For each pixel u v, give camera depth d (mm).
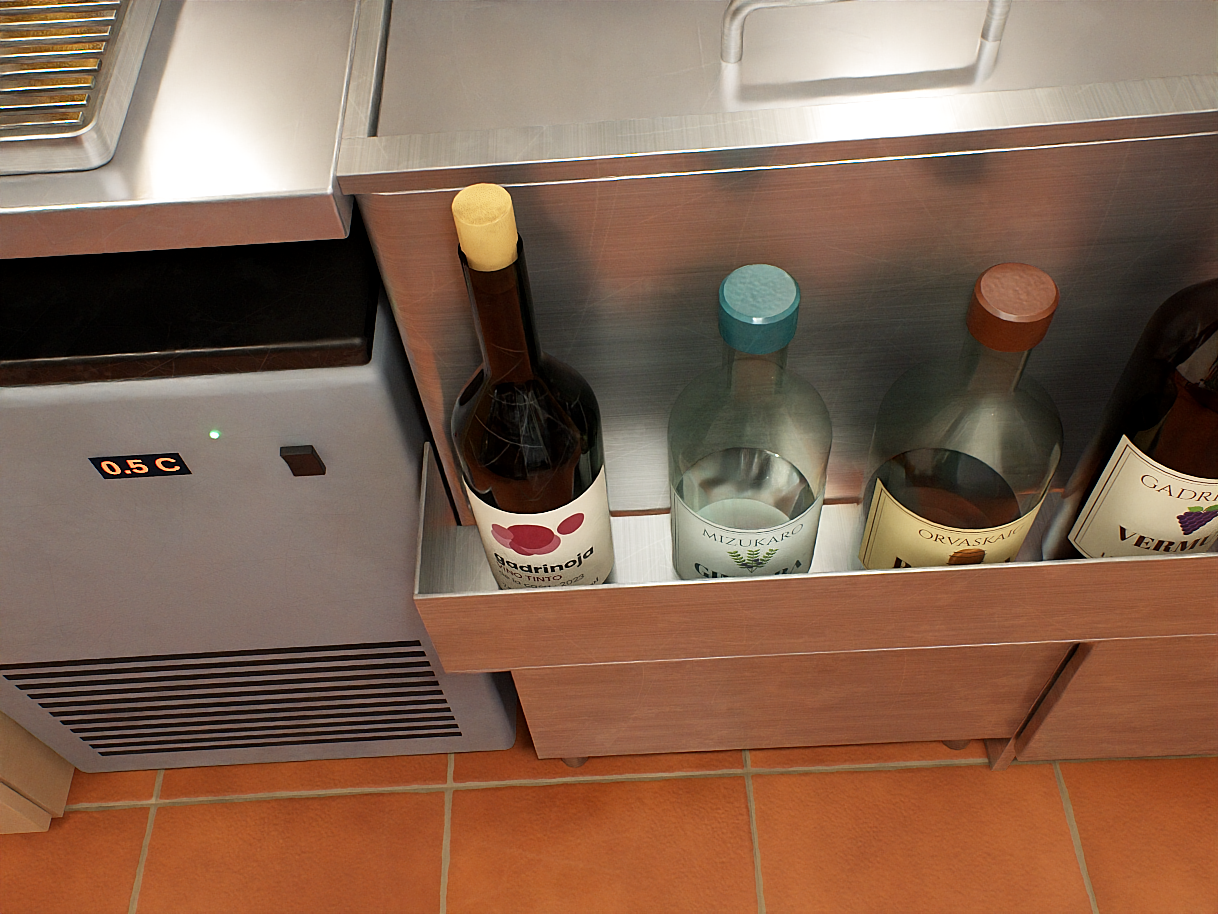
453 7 573
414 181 504
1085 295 579
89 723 1133
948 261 555
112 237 514
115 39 559
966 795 1223
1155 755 1145
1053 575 603
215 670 1042
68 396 708
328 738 1188
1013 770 1234
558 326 587
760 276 497
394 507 820
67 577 891
